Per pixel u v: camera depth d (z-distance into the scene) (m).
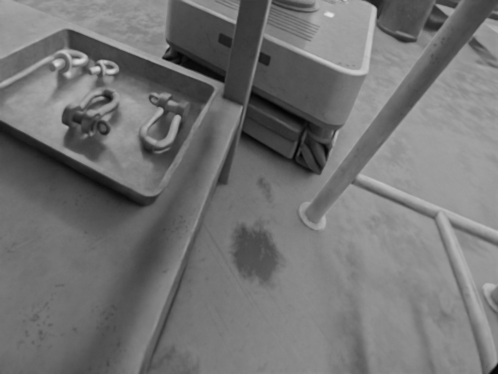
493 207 0.741
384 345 0.455
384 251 0.587
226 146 0.461
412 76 0.410
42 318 0.251
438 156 0.872
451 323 0.497
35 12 0.708
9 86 0.478
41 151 0.389
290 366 0.415
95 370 0.231
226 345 0.421
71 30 0.591
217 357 0.409
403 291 0.529
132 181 0.376
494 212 0.727
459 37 0.360
